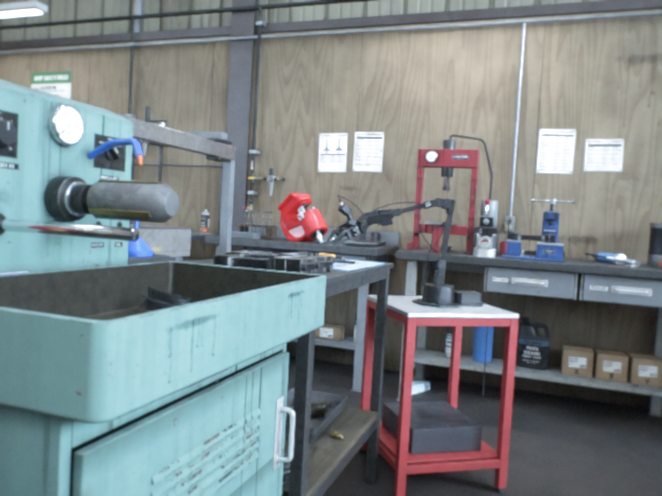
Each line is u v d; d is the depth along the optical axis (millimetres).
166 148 4674
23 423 760
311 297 1302
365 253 3482
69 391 693
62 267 1203
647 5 3477
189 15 4817
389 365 4088
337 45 4153
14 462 767
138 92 4752
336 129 4174
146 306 1449
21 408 722
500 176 3795
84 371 685
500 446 2302
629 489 2410
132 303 1405
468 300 2433
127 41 5001
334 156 4184
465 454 2305
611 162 3567
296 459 1539
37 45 5104
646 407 3540
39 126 1122
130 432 843
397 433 2204
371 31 4012
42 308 1146
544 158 3698
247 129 4386
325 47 4185
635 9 3660
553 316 3708
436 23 3909
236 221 4441
